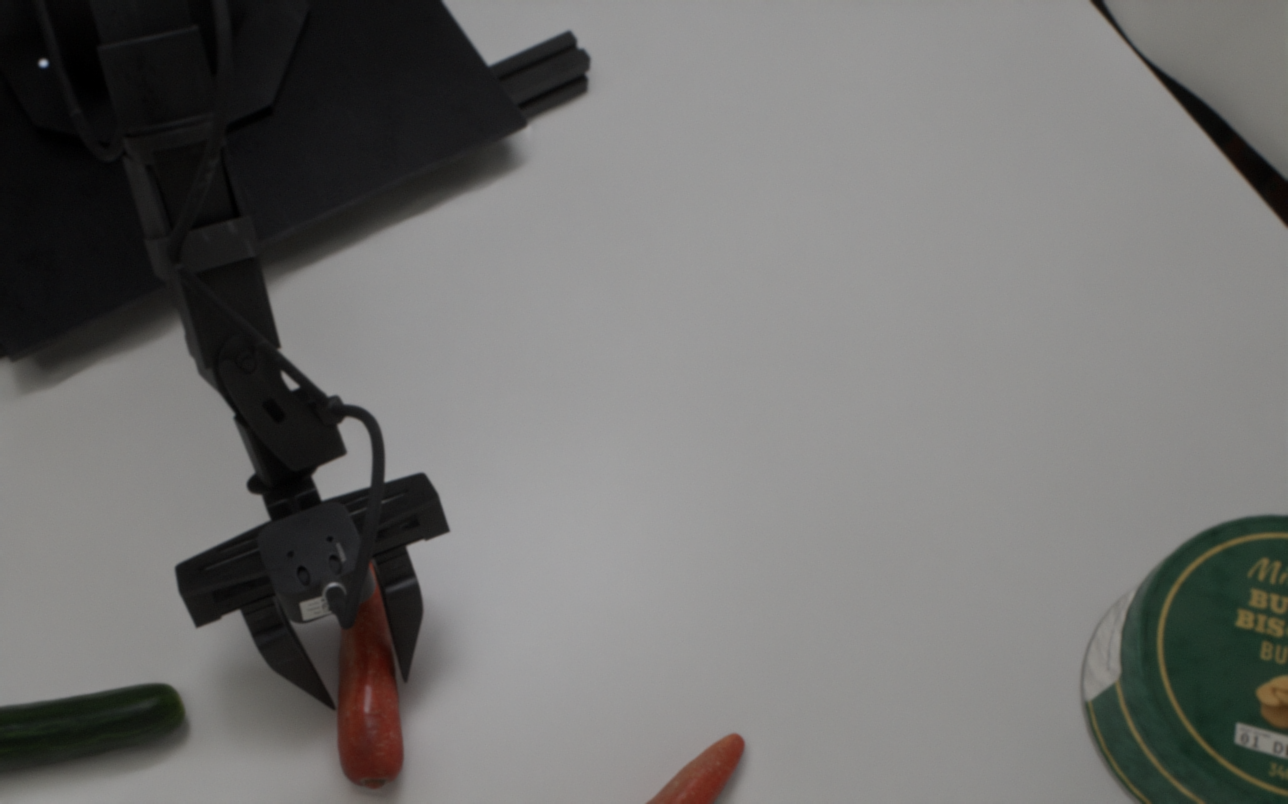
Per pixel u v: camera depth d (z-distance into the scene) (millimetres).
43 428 854
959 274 900
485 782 793
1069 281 900
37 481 844
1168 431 869
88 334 874
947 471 858
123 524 836
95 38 832
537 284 892
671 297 891
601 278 894
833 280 897
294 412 661
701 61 946
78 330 836
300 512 641
